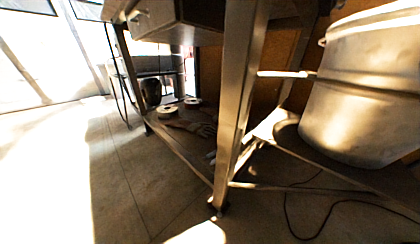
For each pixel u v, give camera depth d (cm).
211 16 31.2
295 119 39.1
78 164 68.5
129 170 67.2
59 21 136.3
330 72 20.1
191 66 335.0
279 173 68.0
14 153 73.4
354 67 16.4
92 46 169.3
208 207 50.6
